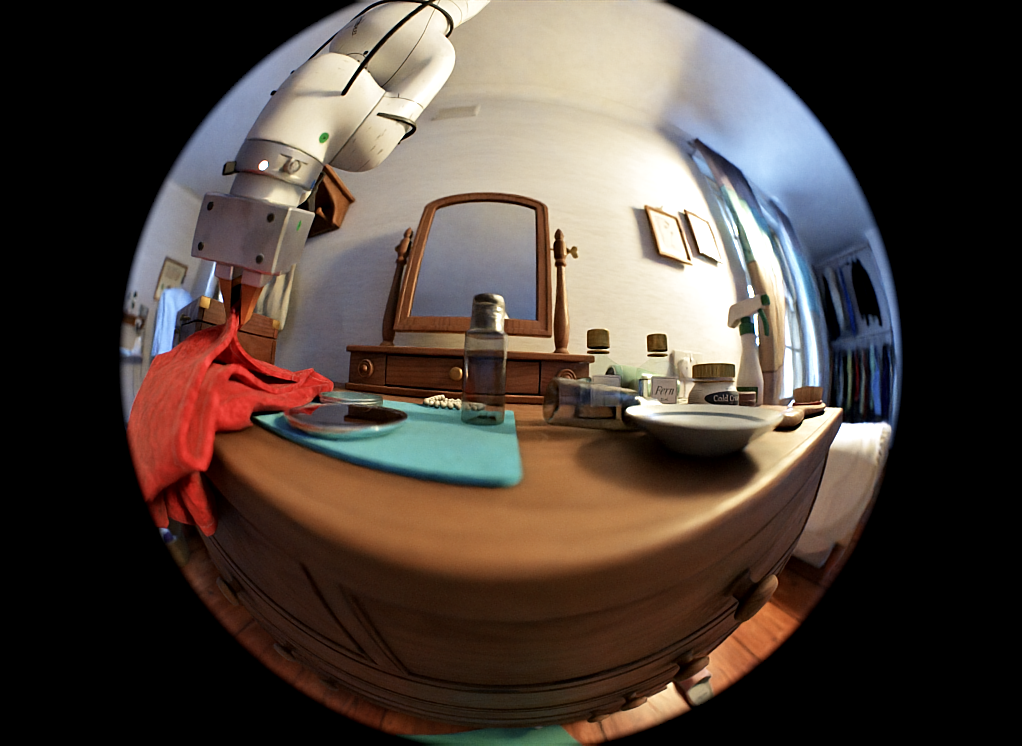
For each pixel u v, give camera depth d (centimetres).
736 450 6.4
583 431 16.2
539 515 5.2
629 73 35.9
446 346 54.9
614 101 60.8
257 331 17.6
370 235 57.0
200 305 6.8
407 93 6.7
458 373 33.9
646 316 57.5
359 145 7.9
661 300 58.3
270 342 20.5
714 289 60.0
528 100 67.7
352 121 5.9
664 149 68.1
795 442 5.2
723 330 58.8
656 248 58.3
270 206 5.5
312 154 5.8
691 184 65.8
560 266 47.8
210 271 52.9
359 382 34.8
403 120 8.3
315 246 56.3
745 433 5.3
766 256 52.7
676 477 6.6
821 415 6.6
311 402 15.1
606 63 33.9
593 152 63.6
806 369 72.3
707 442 6.7
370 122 6.8
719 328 58.7
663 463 8.3
